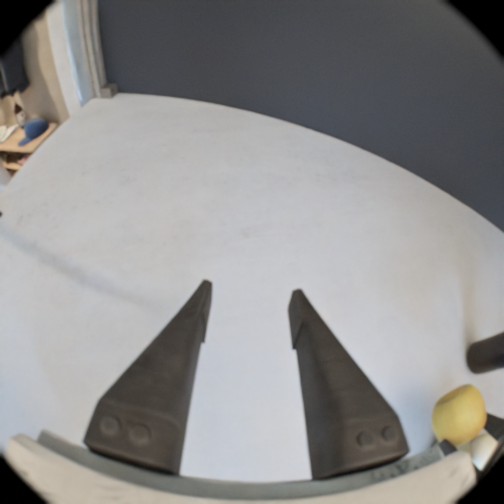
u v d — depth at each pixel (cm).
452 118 38.2
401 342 32.7
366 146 54.5
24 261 28.5
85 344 25.7
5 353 21.4
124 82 50.9
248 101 52.5
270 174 44.6
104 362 25.3
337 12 29.0
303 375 7.6
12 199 33.1
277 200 41.7
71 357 24.4
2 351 21.3
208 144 46.3
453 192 55.0
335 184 46.6
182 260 33.7
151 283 31.4
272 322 31.6
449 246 45.5
